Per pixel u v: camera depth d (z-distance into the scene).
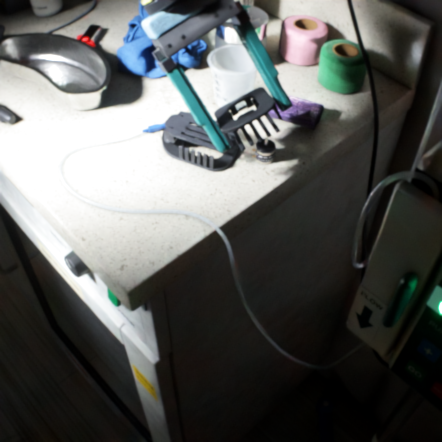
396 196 0.322
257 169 0.614
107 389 1.173
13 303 1.546
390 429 0.732
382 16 0.690
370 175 0.728
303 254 0.791
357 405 1.366
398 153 0.830
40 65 0.742
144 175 0.604
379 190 0.336
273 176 0.607
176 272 0.549
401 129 0.786
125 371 0.881
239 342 0.816
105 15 0.835
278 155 0.629
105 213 0.567
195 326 0.668
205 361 0.762
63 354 1.447
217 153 0.629
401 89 0.721
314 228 0.762
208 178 0.603
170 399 0.762
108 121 0.664
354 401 1.367
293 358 0.588
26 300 1.555
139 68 0.715
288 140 0.647
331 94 0.708
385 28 0.697
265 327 0.861
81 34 0.797
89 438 1.300
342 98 0.703
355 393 1.340
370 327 0.414
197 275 0.594
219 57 0.671
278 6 0.819
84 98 0.653
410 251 0.337
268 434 1.320
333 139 0.650
